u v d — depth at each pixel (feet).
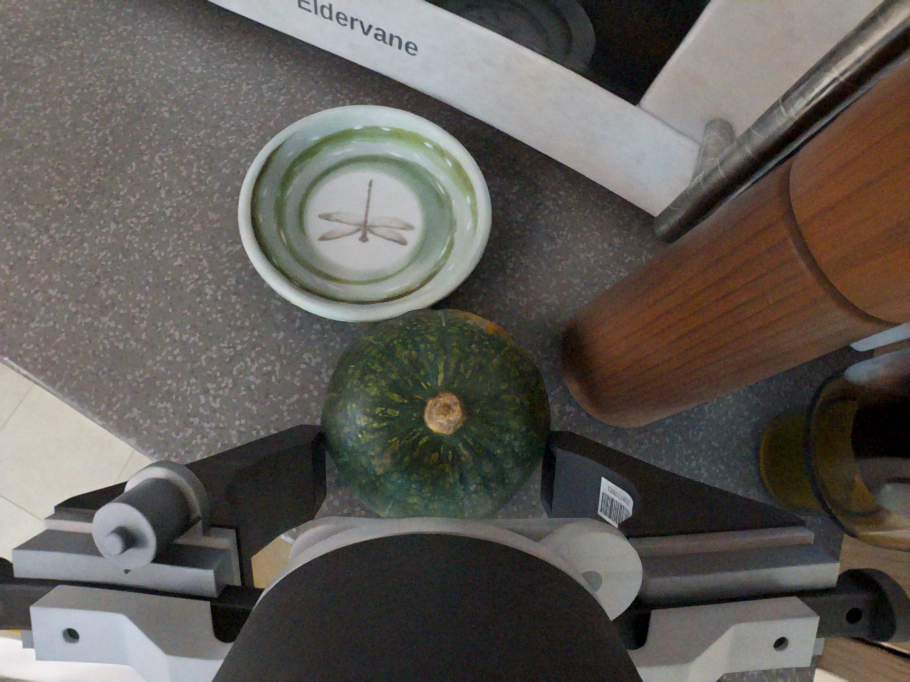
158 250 0.611
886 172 0.224
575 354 0.608
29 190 0.599
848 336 0.310
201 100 0.683
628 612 0.254
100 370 0.557
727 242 0.354
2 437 3.026
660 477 0.397
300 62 0.731
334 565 0.177
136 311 0.585
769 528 0.298
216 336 0.596
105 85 0.663
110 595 0.238
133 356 0.570
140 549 0.233
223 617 0.246
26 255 0.575
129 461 3.162
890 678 0.538
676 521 0.312
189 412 0.566
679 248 0.428
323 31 0.650
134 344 0.574
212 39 0.718
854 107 0.254
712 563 0.270
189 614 0.231
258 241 0.567
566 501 0.476
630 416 0.585
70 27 0.680
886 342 0.661
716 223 0.377
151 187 0.632
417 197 0.663
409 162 0.670
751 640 0.236
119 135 0.644
